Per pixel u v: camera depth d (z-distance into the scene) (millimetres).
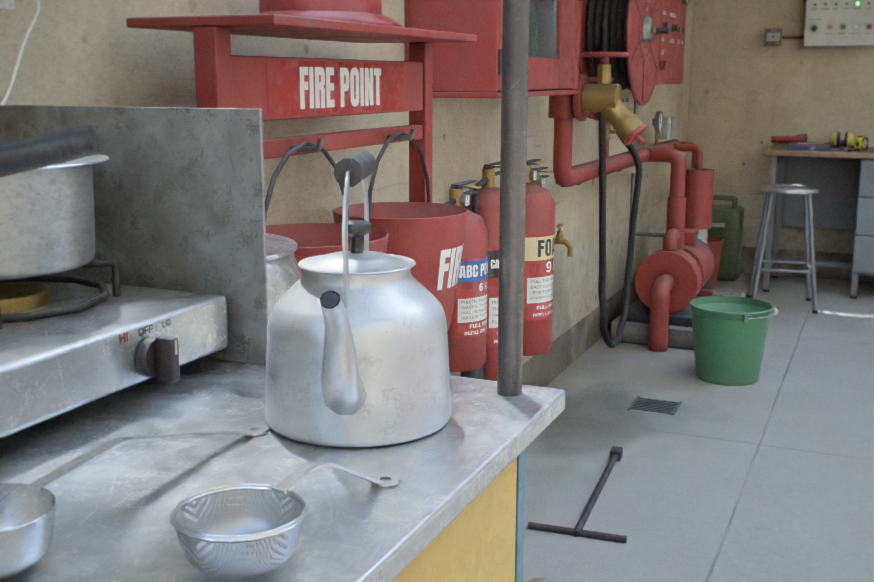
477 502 813
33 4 1435
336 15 1731
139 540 612
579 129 3993
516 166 851
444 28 2470
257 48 1944
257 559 548
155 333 872
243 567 547
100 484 696
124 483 698
